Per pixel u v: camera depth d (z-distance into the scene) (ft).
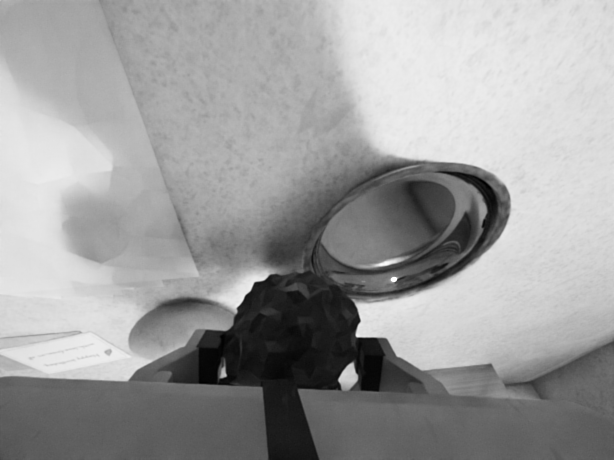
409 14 0.448
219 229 0.720
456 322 1.357
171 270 0.785
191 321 0.820
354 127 0.572
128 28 0.413
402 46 0.479
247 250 0.791
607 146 0.699
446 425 0.262
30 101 0.450
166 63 0.450
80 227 0.638
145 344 0.793
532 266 1.072
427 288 0.841
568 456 0.237
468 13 0.458
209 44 0.440
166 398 0.273
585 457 0.236
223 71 0.469
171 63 0.451
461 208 0.714
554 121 0.626
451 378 1.835
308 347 0.364
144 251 0.717
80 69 0.429
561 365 2.268
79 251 0.690
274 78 0.487
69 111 0.467
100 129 0.493
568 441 0.252
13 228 0.616
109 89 0.452
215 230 0.721
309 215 0.728
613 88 0.588
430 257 0.837
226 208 0.675
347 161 0.628
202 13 0.412
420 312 1.224
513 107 0.588
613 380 1.967
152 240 0.693
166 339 0.792
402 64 0.499
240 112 0.520
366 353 0.411
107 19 0.403
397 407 0.278
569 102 0.598
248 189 0.645
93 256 0.708
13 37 0.391
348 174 0.653
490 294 1.193
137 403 0.265
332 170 0.639
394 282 0.871
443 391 0.338
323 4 0.424
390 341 1.415
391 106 0.551
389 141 0.606
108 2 0.390
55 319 0.900
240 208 0.681
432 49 0.489
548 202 0.819
